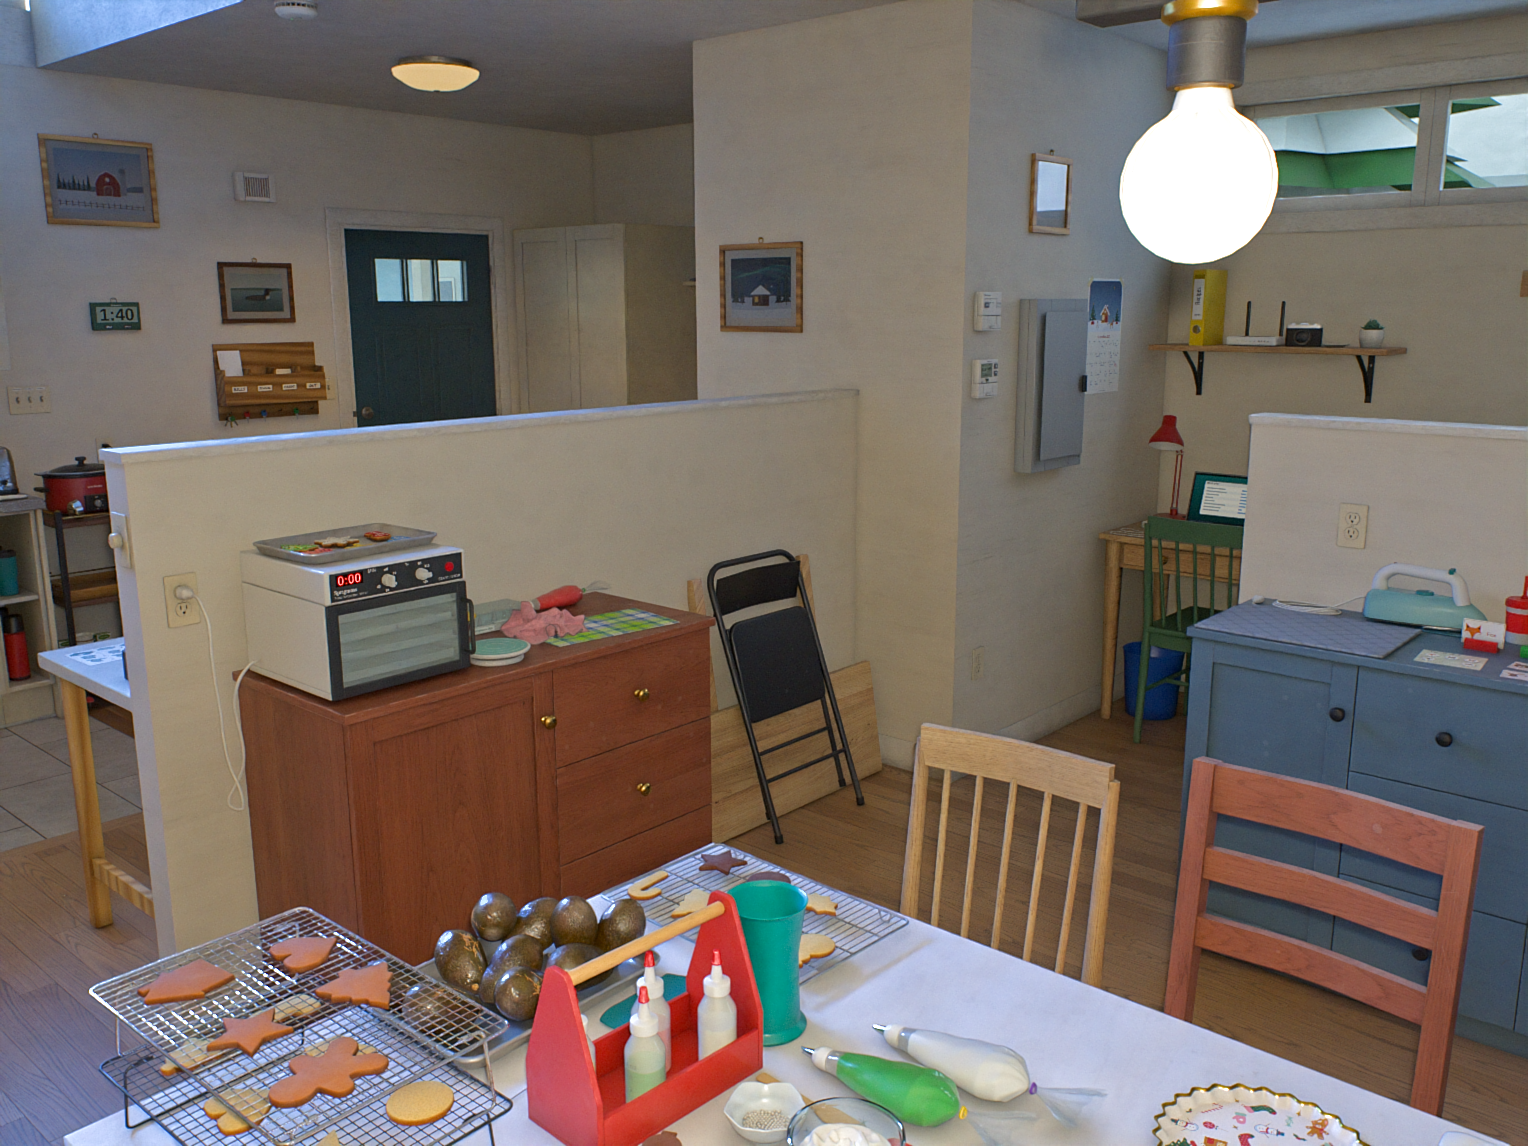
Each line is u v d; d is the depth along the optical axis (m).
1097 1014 1.624
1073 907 3.540
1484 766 2.760
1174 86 0.668
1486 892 2.797
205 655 2.831
